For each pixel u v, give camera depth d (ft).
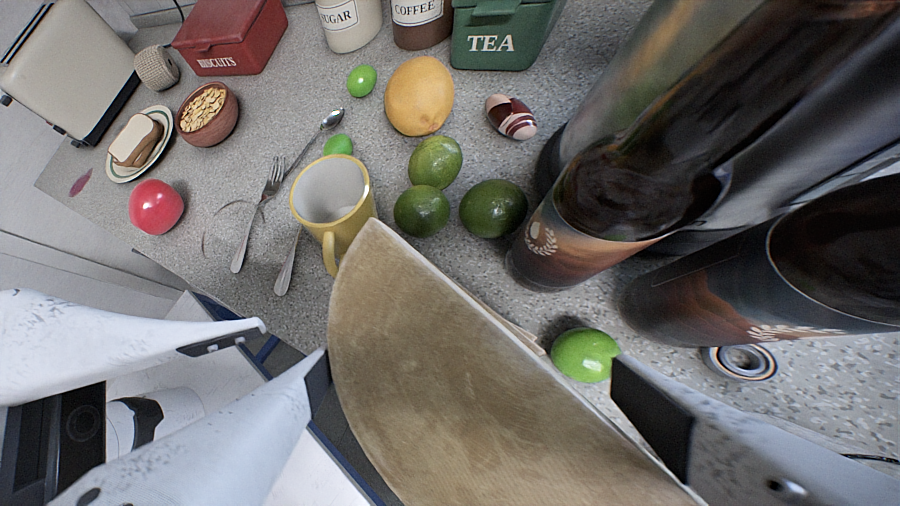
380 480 3.272
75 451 0.461
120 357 0.299
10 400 0.301
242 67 1.724
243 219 1.395
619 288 0.757
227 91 1.509
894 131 0.394
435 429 0.297
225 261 1.353
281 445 0.278
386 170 1.161
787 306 0.409
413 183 1.005
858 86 0.365
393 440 0.323
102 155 2.235
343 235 0.886
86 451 0.476
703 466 0.190
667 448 0.216
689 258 0.554
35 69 1.868
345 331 0.374
